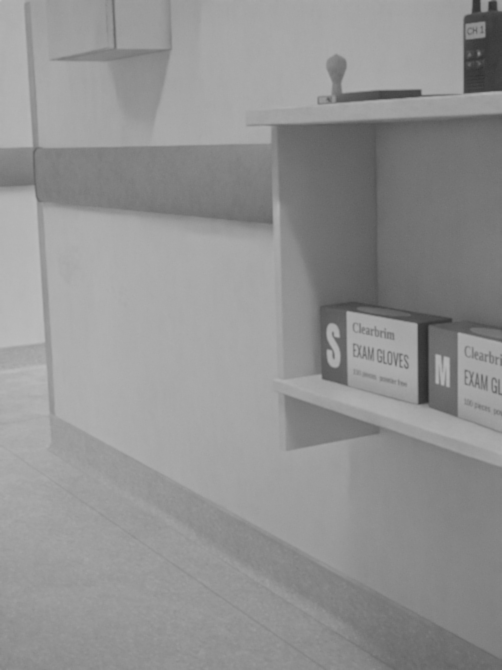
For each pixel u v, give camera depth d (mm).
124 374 2913
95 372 3086
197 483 2612
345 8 1912
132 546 2601
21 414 3902
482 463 1737
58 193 3109
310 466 2173
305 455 2185
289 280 1831
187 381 2598
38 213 3332
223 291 2399
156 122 2587
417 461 1879
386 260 1891
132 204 2693
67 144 3077
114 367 2965
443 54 1710
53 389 3391
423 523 1883
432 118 1482
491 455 1413
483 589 1768
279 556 2311
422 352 1642
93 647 2089
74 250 3120
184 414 2631
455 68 1690
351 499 2063
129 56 2645
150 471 2825
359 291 1902
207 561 2495
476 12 1557
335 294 1879
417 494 1889
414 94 1567
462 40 1670
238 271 2333
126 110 2721
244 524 2423
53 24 2661
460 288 1736
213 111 2349
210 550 2554
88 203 2940
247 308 2317
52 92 3131
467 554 1793
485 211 1668
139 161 2631
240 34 2220
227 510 2492
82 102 2953
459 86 1687
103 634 2142
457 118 1589
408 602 1945
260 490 2356
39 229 3340
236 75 2251
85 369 3149
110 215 2876
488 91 1542
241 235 2305
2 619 2224
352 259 1886
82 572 2454
